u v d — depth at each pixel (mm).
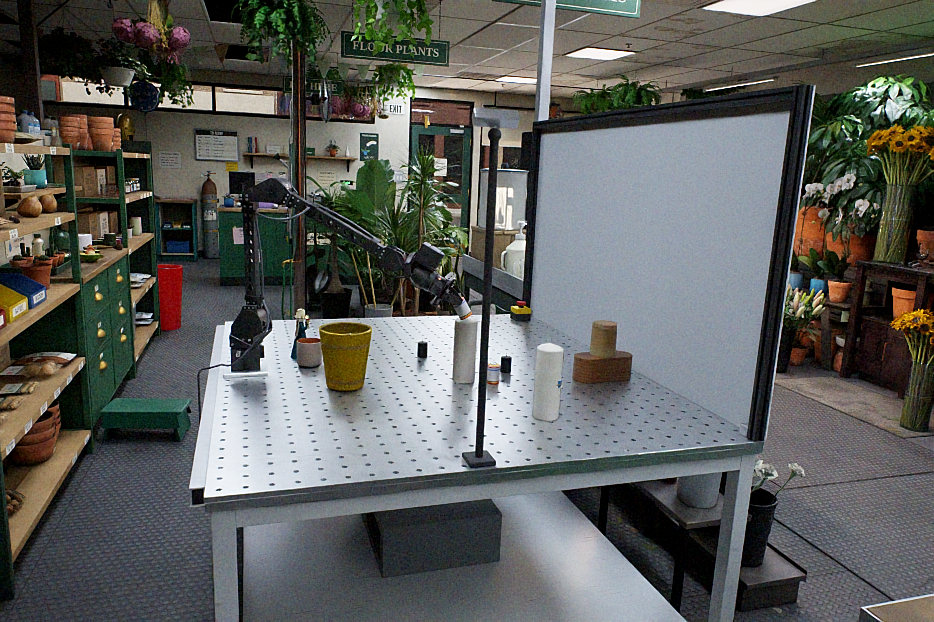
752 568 2382
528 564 2147
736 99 1708
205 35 7168
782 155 1597
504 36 6517
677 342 2005
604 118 2322
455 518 2084
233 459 1445
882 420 4302
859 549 2756
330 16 6004
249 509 1321
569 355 2395
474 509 2144
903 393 4758
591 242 2491
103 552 2523
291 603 1908
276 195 1906
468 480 1444
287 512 1346
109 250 4184
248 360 2015
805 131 1522
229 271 8008
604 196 2393
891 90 5842
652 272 2120
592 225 2481
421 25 3972
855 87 6197
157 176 9948
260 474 1381
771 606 2364
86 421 3313
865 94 6030
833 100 6225
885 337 4948
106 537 2623
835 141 6232
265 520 1335
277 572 2050
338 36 6915
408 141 10894
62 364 3120
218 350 2283
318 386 1954
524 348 2465
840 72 6986
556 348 1722
